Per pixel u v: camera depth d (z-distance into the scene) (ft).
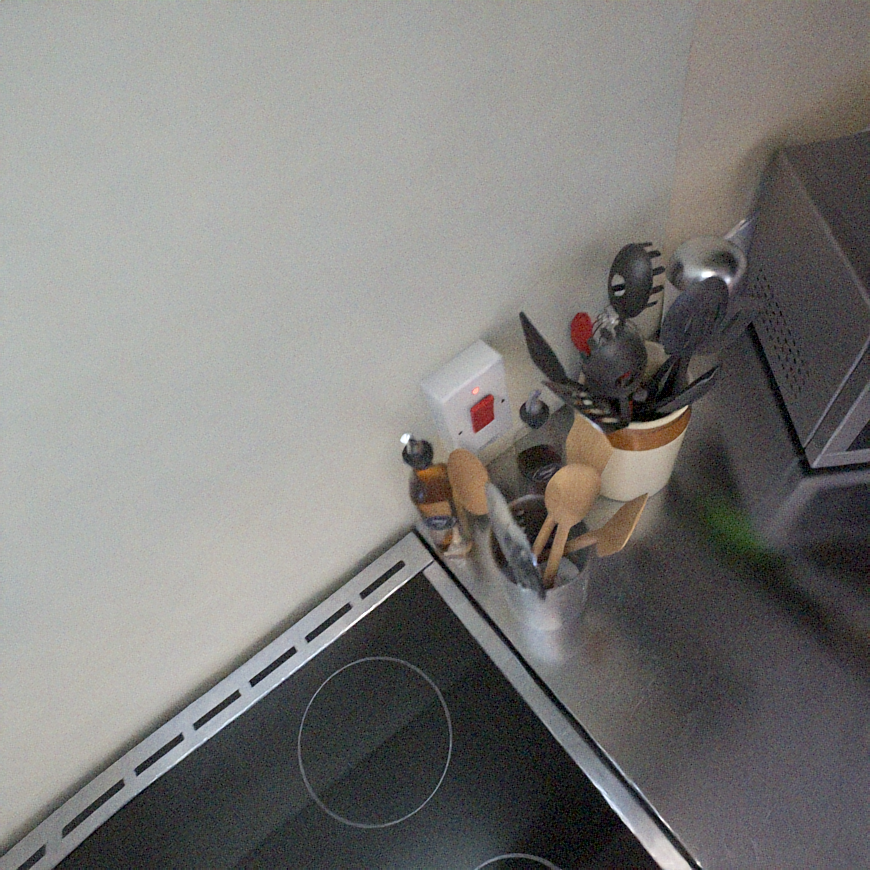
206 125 1.133
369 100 1.306
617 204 2.125
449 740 2.165
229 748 2.289
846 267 1.986
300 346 1.635
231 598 2.203
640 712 2.135
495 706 2.199
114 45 0.965
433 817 2.037
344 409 1.916
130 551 1.730
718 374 1.716
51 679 1.866
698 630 2.246
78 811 2.257
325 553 2.412
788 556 2.322
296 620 2.622
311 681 2.375
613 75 1.706
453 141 1.516
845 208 2.114
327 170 1.353
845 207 2.117
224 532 1.939
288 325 1.564
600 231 2.166
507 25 1.390
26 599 1.594
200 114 1.113
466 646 2.335
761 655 2.153
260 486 1.904
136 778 2.275
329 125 1.287
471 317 2.019
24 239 1.060
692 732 2.065
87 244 1.135
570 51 1.555
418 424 2.233
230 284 1.386
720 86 2.070
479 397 2.134
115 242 1.166
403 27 1.243
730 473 2.556
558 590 1.917
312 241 1.448
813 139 2.790
